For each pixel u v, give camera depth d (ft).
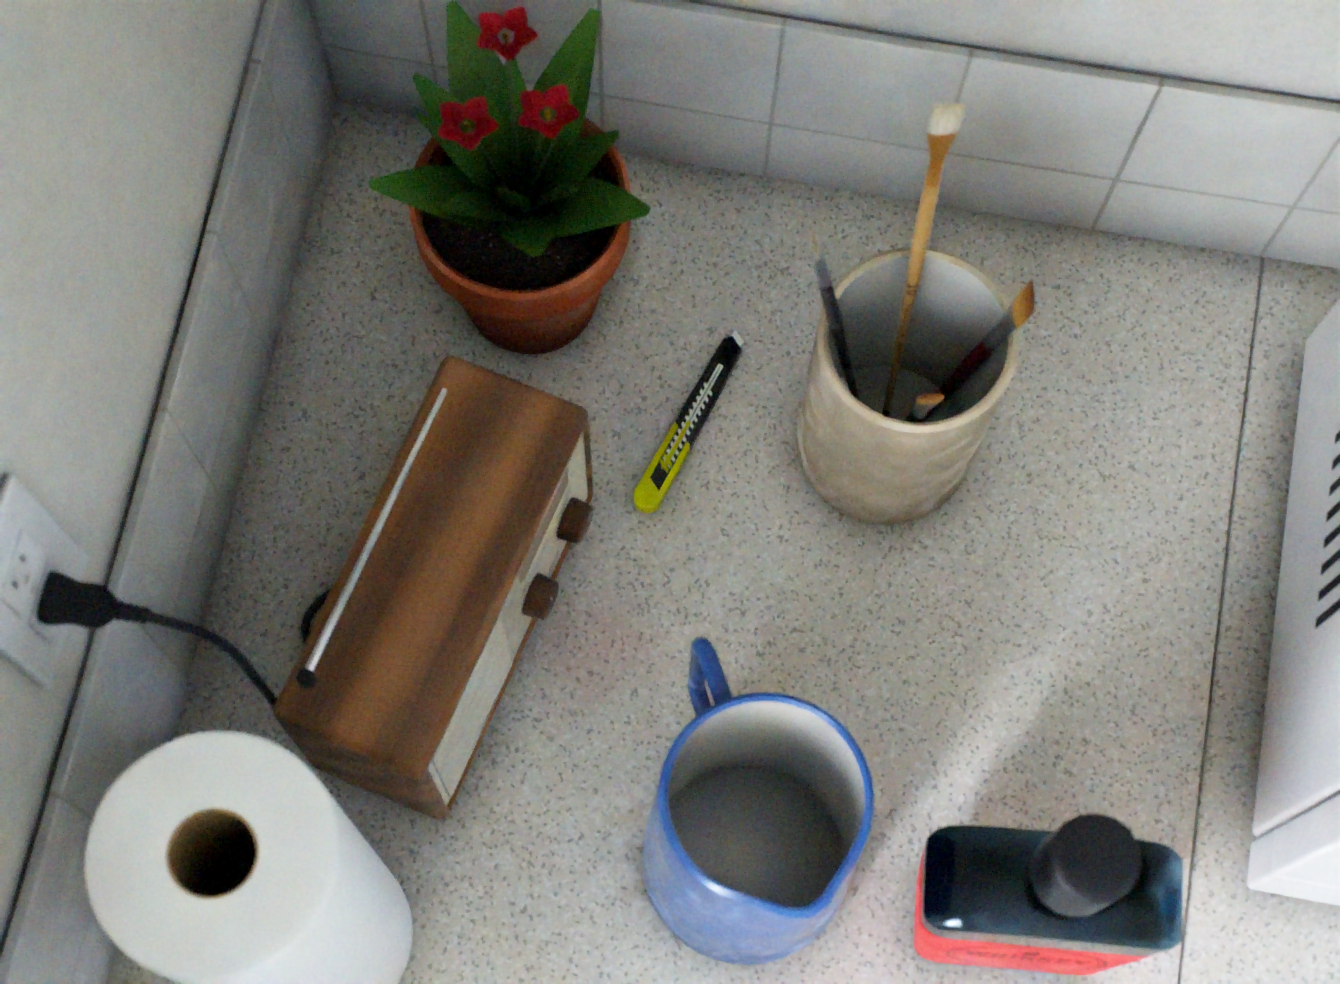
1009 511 3.826
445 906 3.607
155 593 3.423
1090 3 3.347
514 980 3.569
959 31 3.486
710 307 3.948
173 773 2.741
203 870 2.923
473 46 3.514
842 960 3.580
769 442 3.866
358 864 2.899
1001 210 3.983
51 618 2.905
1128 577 3.788
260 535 3.810
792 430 3.873
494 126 3.252
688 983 3.568
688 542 3.807
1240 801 3.665
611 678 3.730
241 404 3.747
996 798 3.665
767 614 3.766
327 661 3.278
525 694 3.721
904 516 3.763
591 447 3.863
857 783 3.112
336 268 3.970
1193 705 3.716
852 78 3.634
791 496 3.834
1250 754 3.690
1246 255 3.979
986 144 3.761
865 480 3.602
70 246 2.834
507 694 3.721
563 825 3.650
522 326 3.714
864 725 3.705
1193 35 3.381
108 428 3.121
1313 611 3.467
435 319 3.939
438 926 3.597
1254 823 3.588
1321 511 3.535
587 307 3.768
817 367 3.422
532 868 3.627
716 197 4.017
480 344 3.924
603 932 3.594
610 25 3.620
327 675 3.271
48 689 3.065
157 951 2.672
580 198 3.522
